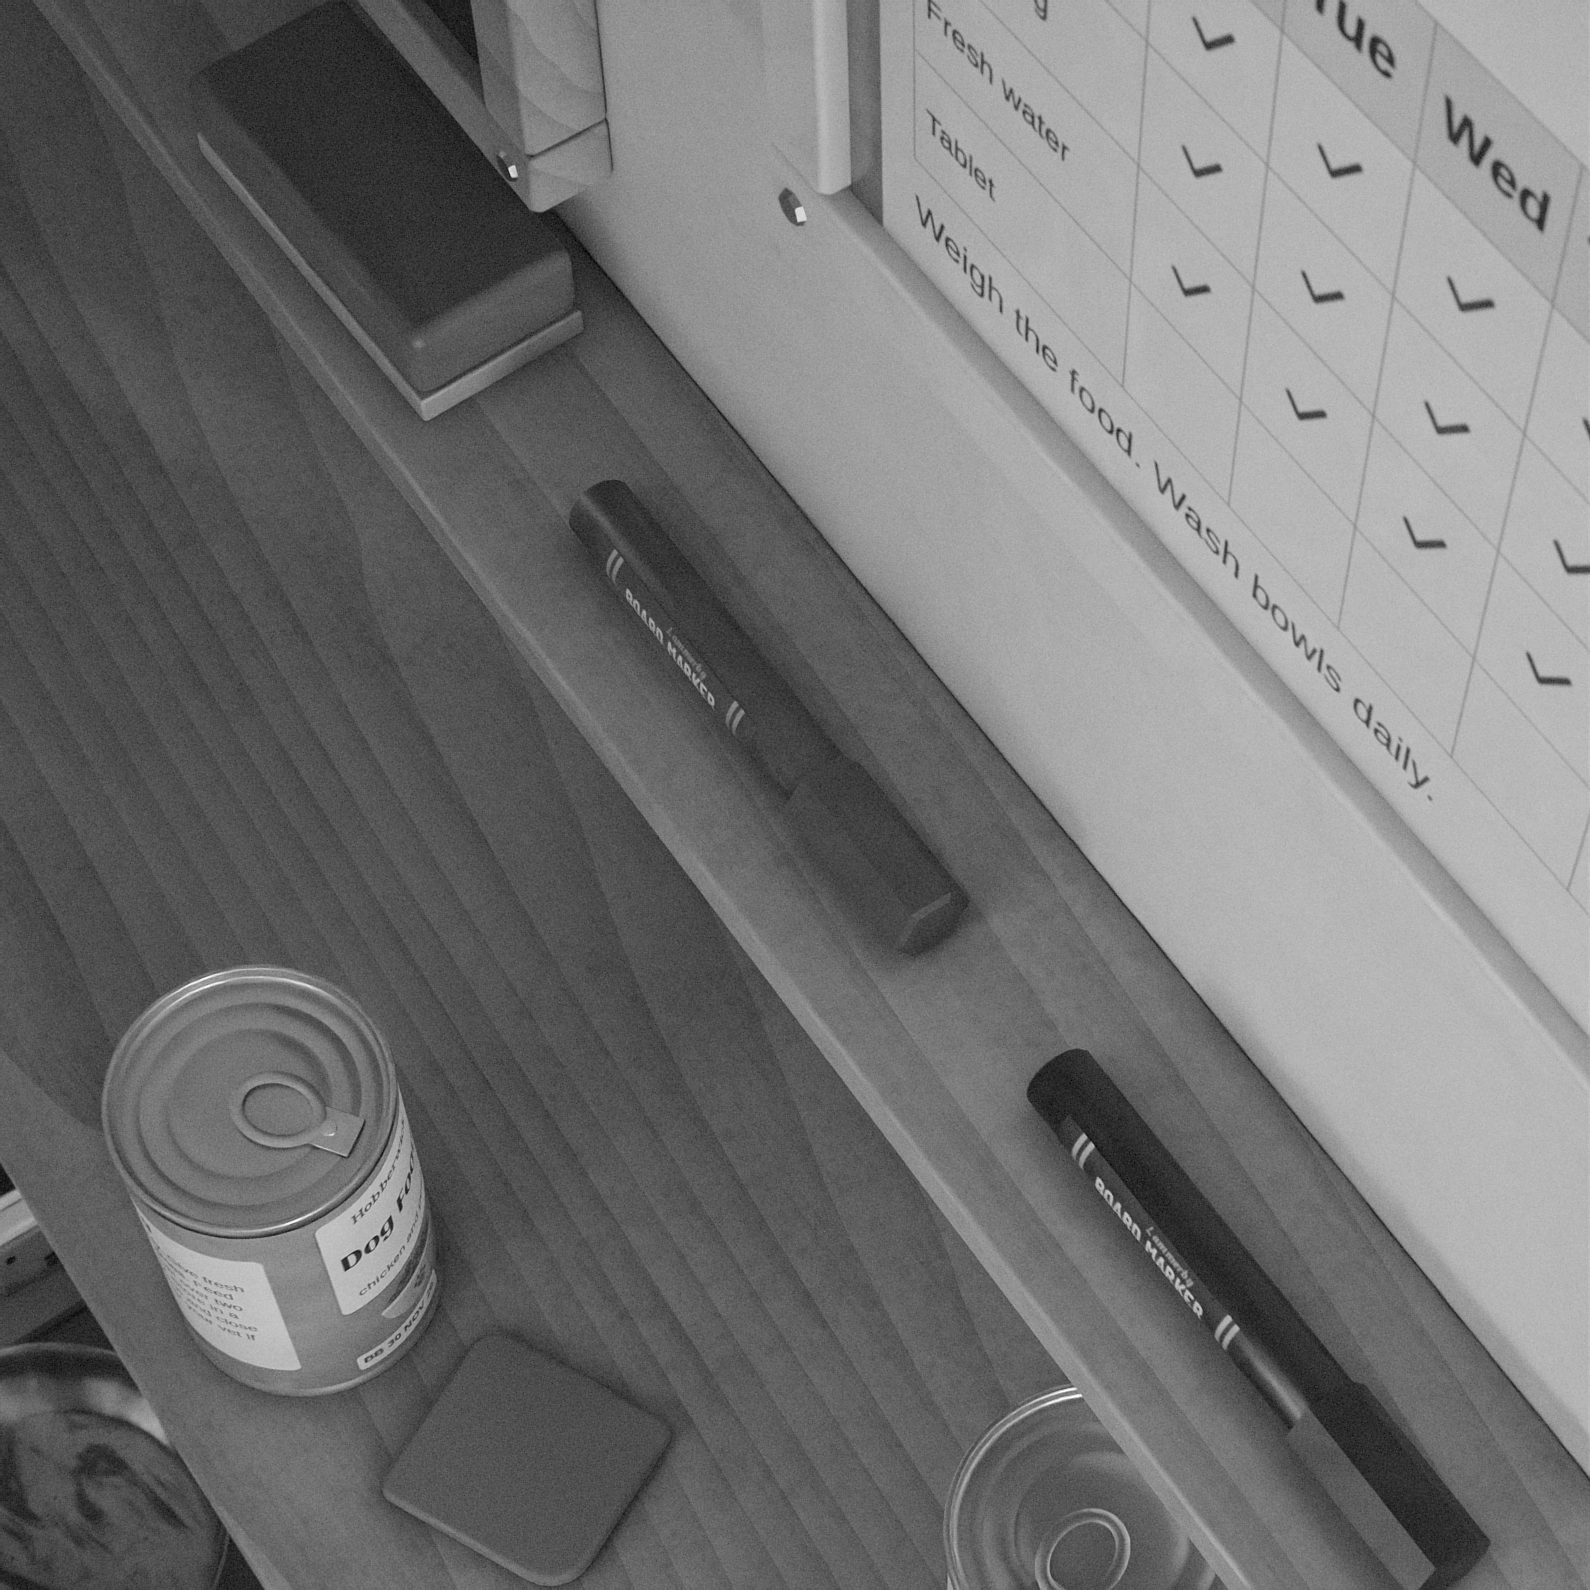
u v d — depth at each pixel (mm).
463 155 871
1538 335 492
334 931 1070
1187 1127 773
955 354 664
